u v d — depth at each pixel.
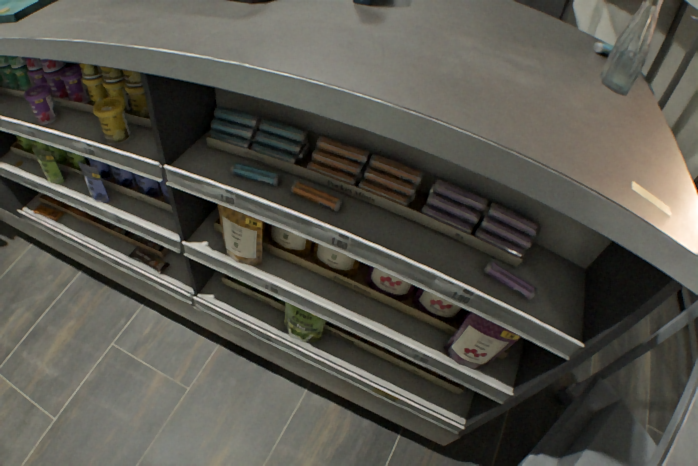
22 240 1.501
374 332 0.747
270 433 1.108
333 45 0.434
